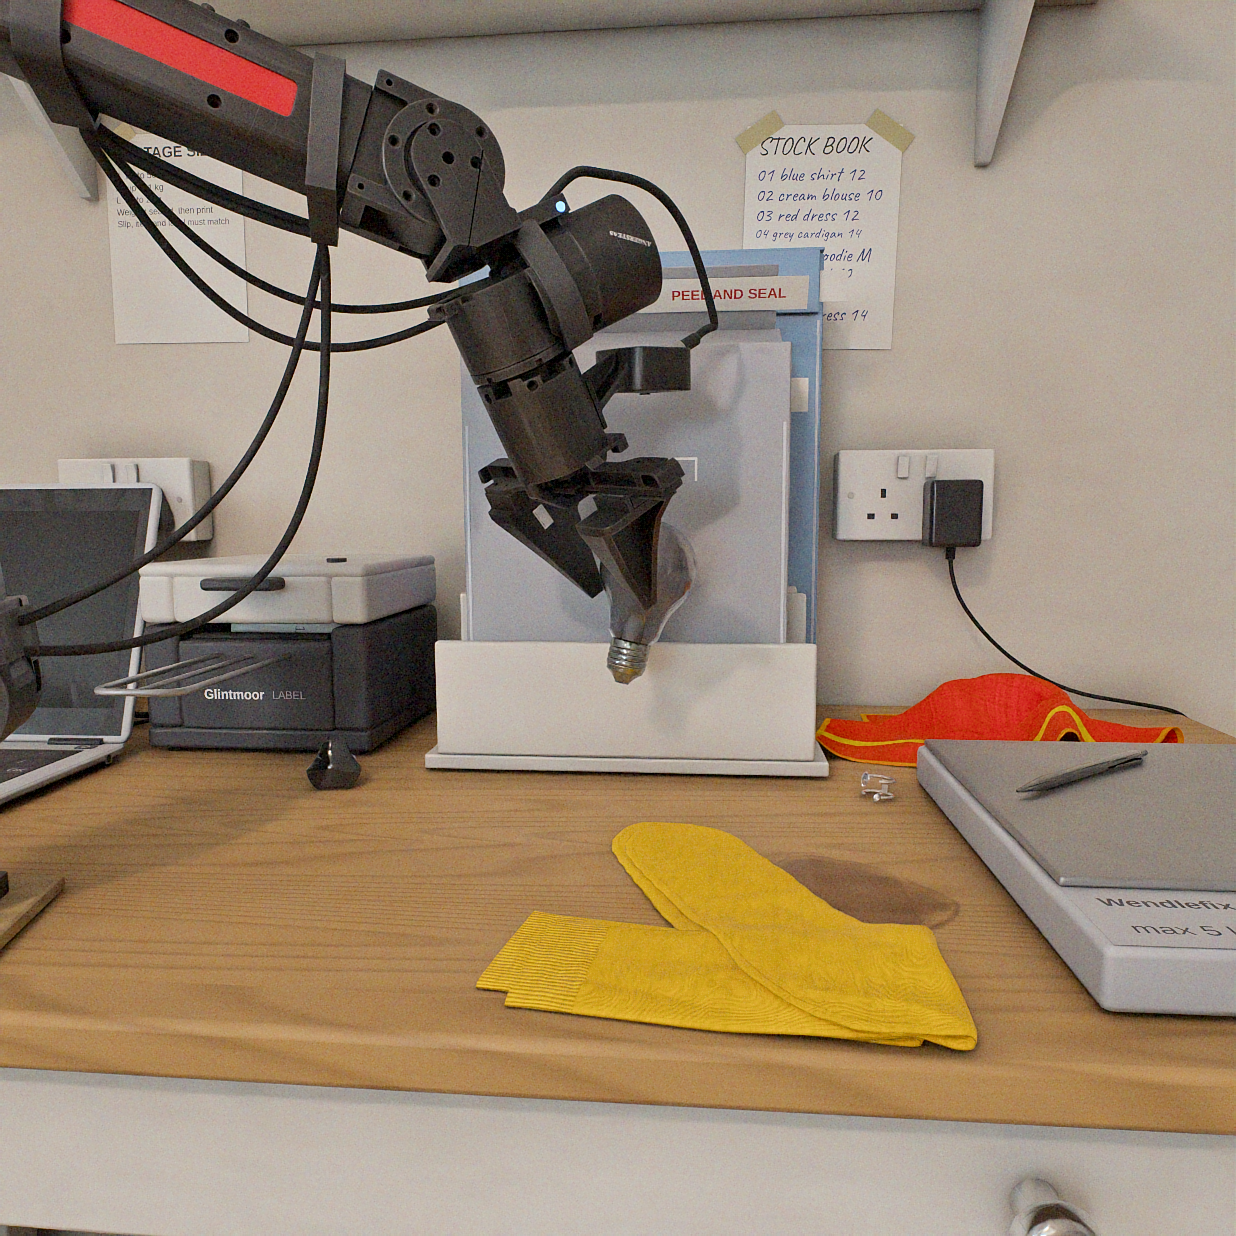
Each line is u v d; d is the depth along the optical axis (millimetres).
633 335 725
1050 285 849
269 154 412
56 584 736
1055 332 854
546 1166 358
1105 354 852
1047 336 855
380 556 821
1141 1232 339
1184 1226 337
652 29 854
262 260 914
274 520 945
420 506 929
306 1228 371
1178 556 868
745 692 637
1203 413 850
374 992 359
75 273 933
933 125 842
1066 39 823
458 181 424
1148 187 831
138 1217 378
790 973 355
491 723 657
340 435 928
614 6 819
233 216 910
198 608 706
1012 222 846
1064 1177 339
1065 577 879
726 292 705
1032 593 884
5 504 754
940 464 838
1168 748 593
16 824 556
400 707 775
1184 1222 337
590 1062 323
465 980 368
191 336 929
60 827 551
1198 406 850
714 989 350
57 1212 381
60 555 741
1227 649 874
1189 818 457
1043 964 378
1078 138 832
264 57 399
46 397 952
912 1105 314
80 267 932
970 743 608
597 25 851
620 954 380
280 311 919
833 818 562
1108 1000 334
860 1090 315
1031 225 844
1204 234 832
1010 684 749
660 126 864
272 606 700
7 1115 378
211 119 396
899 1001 329
